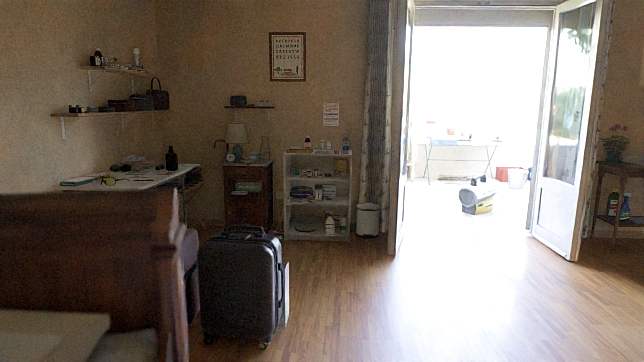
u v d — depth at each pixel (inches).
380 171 145.29
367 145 143.63
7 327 39.47
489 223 167.50
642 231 148.50
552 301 100.60
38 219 42.11
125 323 46.70
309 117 149.74
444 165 270.56
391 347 81.19
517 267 121.93
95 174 107.59
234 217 145.14
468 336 85.19
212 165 155.86
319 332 86.37
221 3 144.21
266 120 151.08
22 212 41.35
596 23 113.99
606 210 143.58
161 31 147.56
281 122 150.83
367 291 105.63
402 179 136.59
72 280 44.57
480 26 146.66
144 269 45.98
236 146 146.99
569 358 77.56
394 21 141.27
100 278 45.16
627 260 127.71
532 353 79.23
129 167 117.25
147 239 44.87
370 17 135.15
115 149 123.46
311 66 146.20
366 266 121.97
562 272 118.33
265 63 147.14
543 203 143.55
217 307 77.66
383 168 144.79
